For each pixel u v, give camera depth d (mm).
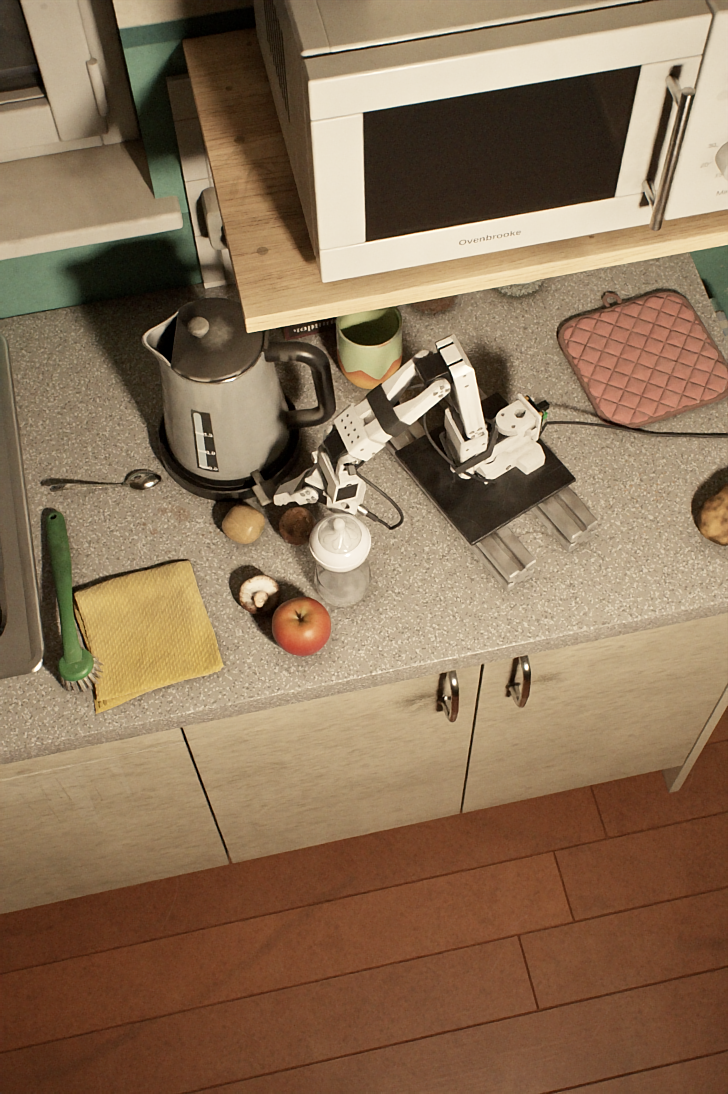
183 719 1610
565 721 2028
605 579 1670
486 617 1648
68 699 1606
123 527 1713
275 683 1612
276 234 1398
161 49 1542
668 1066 2270
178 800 1963
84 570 1685
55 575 1655
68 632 1602
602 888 2409
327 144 1189
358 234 1298
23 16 1603
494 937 2372
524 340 1839
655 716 2097
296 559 1688
